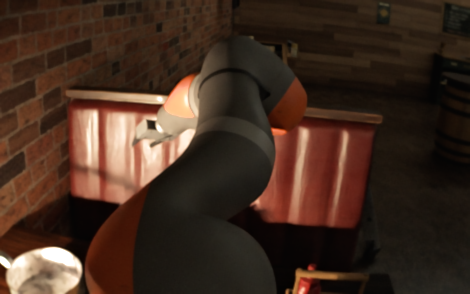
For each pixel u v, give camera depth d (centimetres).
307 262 150.0
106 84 189.5
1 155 109.7
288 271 107.6
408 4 644.8
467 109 359.3
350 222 144.3
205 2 418.2
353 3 660.4
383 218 283.2
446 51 663.1
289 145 140.4
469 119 360.2
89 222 157.2
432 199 313.0
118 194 152.5
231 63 66.9
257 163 56.9
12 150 115.8
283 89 72.0
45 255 95.9
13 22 106.6
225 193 55.1
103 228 47.8
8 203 114.7
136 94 145.9
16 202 119.6
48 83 134.8
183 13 327.7
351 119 139.3
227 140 56.5
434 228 268.7
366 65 696.7
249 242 46.0
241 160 55.5
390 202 307.2
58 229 151.0
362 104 604.9
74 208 156.8
